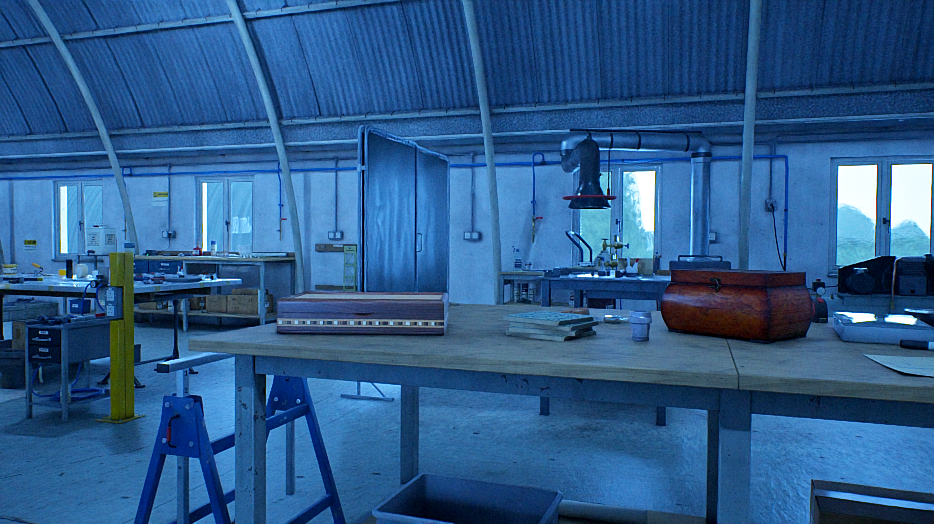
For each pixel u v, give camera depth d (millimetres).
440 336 1525
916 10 5395
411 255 5383
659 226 6930
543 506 1739
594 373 1181
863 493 1732
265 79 7288
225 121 7838
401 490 1731
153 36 7483
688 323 1584
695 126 6291
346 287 7988
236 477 1486
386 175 4933
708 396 1173
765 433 3854
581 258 5519
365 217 4619
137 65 7779
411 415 2319
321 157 8118
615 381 1224
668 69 6163
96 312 8386
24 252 9694
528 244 7328
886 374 1113
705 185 6220
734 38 5860
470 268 7546
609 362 1207
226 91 7642
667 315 1625
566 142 6088
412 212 5391
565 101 6586
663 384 1146
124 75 7909
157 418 4082
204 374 5436
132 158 9034
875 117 5819
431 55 6730
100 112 8319
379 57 6881
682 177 6805
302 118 7500
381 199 4854
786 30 5731
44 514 2644
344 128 7408
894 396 1035
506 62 6551
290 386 2455
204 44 7376
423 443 3614
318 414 4205
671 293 1618
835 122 6010
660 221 6926
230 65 7439
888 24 5492
